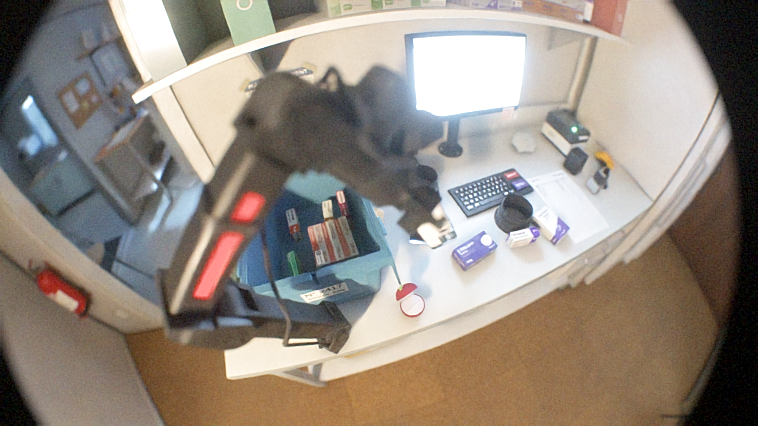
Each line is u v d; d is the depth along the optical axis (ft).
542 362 3.880
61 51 3.503
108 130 6.471
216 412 3.921
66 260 2.736
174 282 0.696
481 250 2.151
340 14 1.379
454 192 2.669
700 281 3.390
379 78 0.709
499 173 2.788
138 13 0.842
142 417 3.221
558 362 3.791
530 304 4.644
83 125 5.138
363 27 2.064
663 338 3.192
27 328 1.781
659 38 1.310
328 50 2.164
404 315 2.002
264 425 3.792
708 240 3.094
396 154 0.977
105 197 6.341
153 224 7.459
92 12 4.428
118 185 6.771
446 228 1.347
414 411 3.795
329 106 0.608
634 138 2.408
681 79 1.271
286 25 1.433
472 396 3.793
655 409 2.318
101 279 3.524
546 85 3.009
